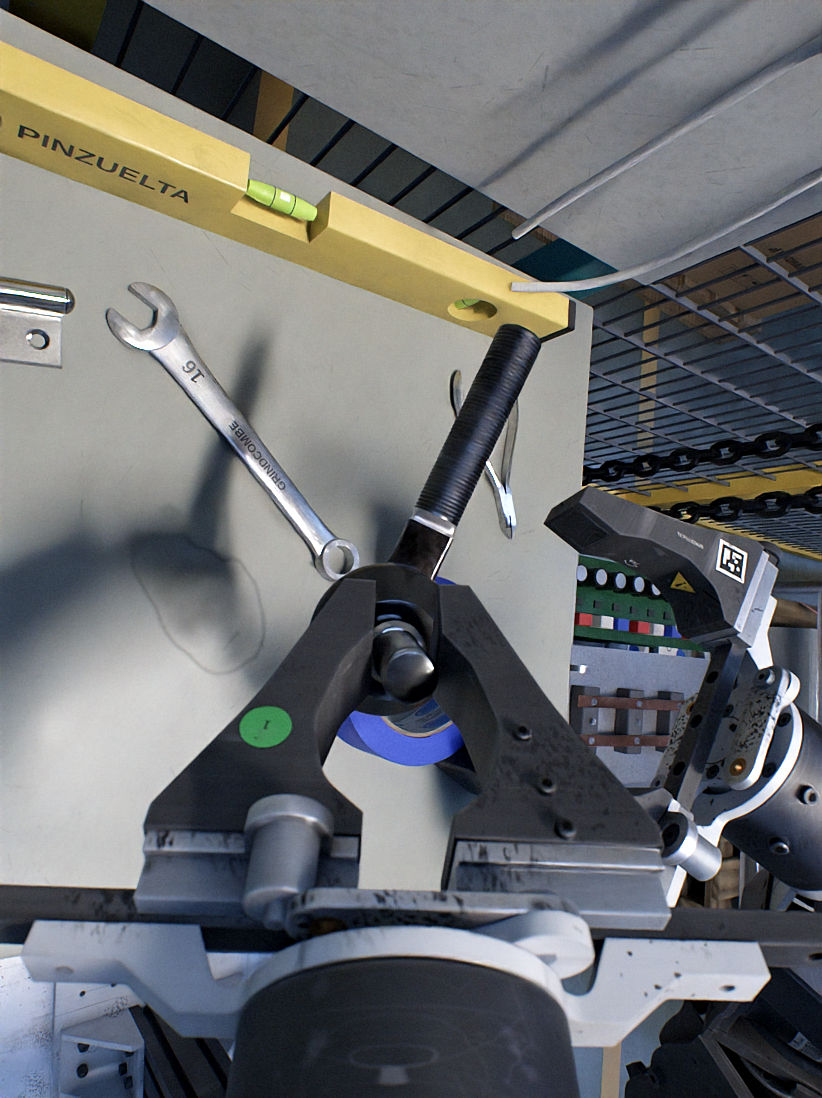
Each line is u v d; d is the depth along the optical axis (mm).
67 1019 710
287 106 1460
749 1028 332
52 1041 707
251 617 409
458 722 189
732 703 272
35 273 355
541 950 114
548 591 547
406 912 115
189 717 386
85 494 362
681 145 402
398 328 481
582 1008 121
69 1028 707
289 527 426
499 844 137
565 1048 108
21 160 355
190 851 132
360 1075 93
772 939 134
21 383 349
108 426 371
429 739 429
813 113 370
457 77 370
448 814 480
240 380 414
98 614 363
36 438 351
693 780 249
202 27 355
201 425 399
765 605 281
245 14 345
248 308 420
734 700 280
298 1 335
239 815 137
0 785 334
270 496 420
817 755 244
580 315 588
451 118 399
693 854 219
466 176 448
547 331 511
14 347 346
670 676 1149
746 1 312
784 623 2181
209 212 389
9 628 340
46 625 349
